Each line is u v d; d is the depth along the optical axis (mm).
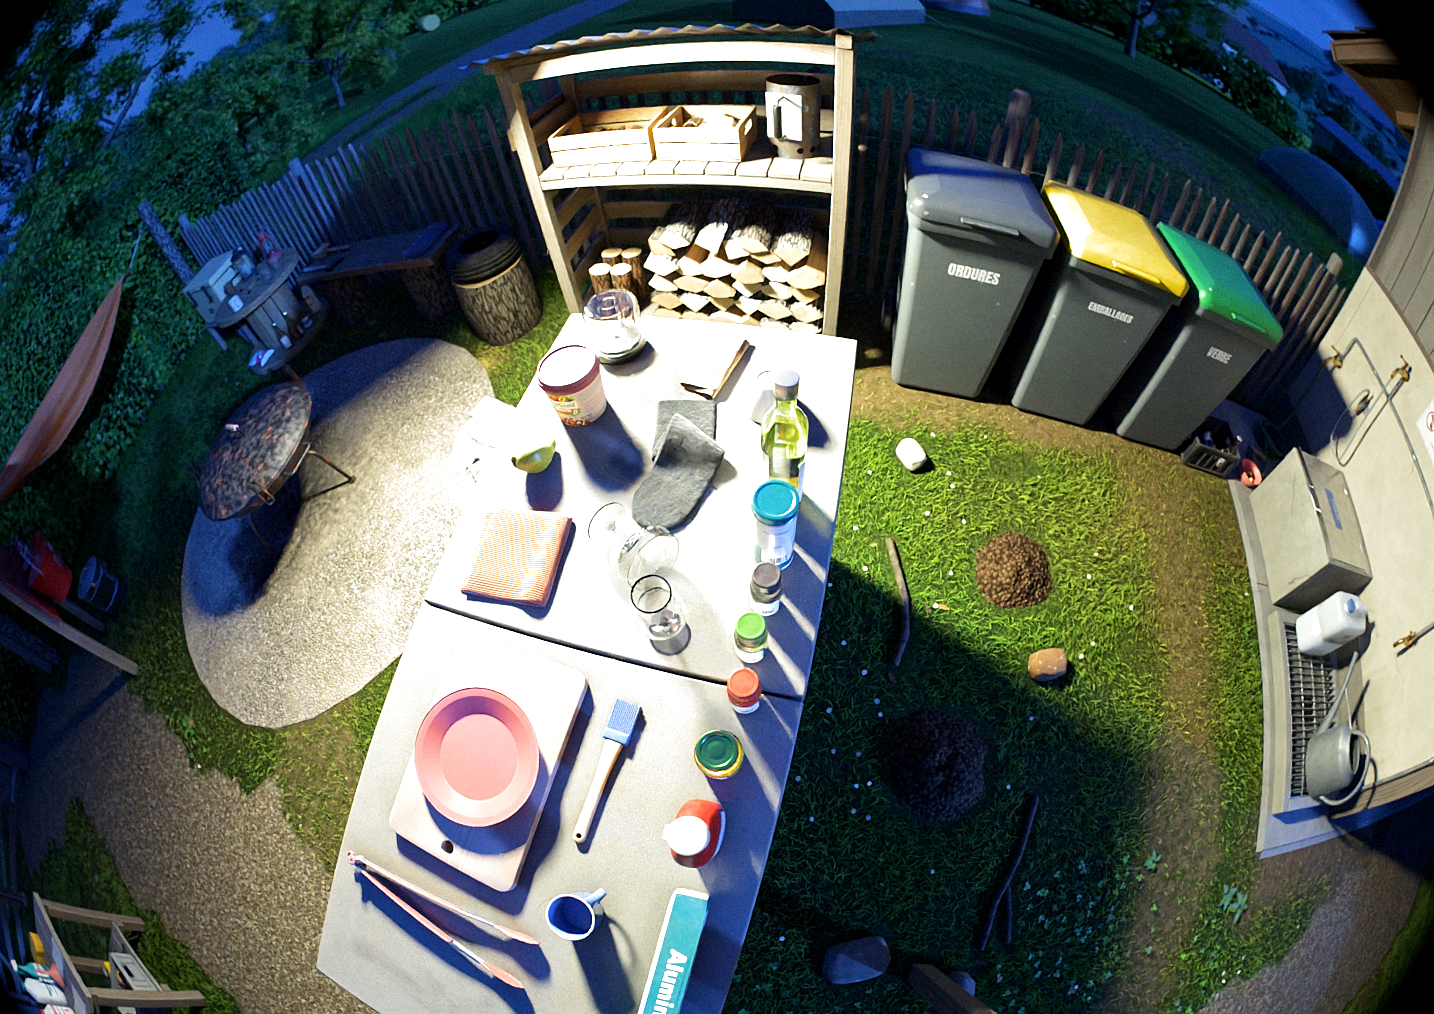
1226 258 1186
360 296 2696
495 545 858
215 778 1462
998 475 1834
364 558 1912
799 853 1311
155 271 2609
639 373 1031
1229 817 1053
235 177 2941
